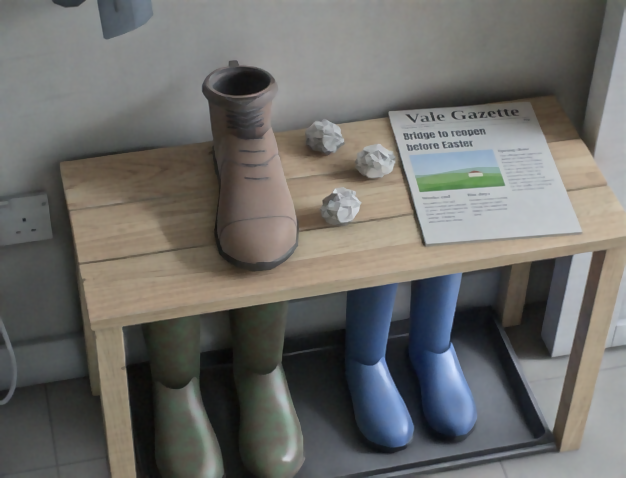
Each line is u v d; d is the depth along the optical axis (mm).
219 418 2250
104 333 1799
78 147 2004
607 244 1905
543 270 2398
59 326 2235
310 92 2037
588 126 2057
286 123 2065
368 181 1969
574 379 2108
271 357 2187
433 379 2244
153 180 1960
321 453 2204
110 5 1661
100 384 1862
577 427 2184
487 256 1867
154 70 1946
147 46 1916
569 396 2139
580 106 2181
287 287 1818
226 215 1839
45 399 2274
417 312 2221
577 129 2213
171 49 1929
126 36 1897
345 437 2228
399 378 2318
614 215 1930
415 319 2236
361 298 2151
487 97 2124
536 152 2014
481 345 2375
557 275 2267
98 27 1877
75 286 2184
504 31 2046
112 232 1884
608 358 2365
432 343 2248
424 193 1946
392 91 2072
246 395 2190
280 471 2132
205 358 2318
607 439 2241
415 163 1991
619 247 1923
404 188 1960
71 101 1948
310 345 2354
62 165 1979
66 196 1934
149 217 1906
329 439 2224
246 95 1950
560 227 1903
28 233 2078
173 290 1809
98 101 1958
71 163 1982
